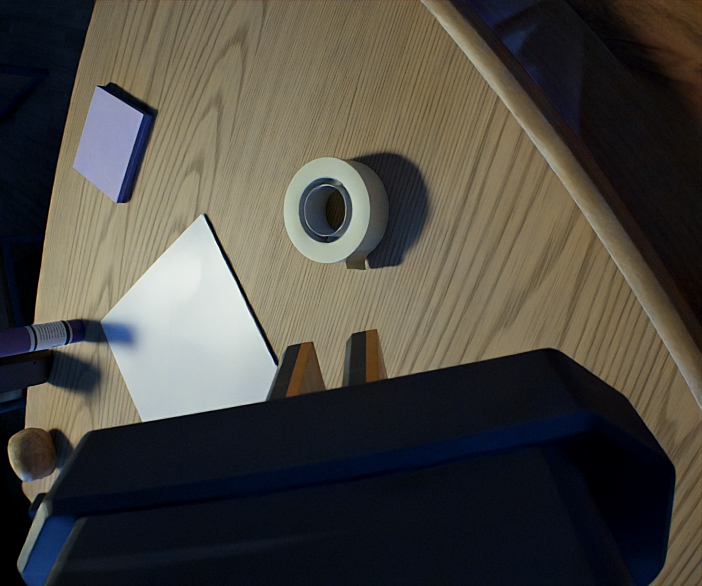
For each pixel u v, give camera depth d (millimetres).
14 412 2164
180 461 101
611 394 105
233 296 392
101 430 116
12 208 1984
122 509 95
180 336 426
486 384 102
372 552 77
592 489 92
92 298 487
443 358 318
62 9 1706
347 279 345
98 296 481
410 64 305
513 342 296
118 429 115
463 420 94
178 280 420
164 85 409
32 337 456
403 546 76
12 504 2323
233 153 380
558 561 68
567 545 69
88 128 452
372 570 74
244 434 104
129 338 461
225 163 385
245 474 94
